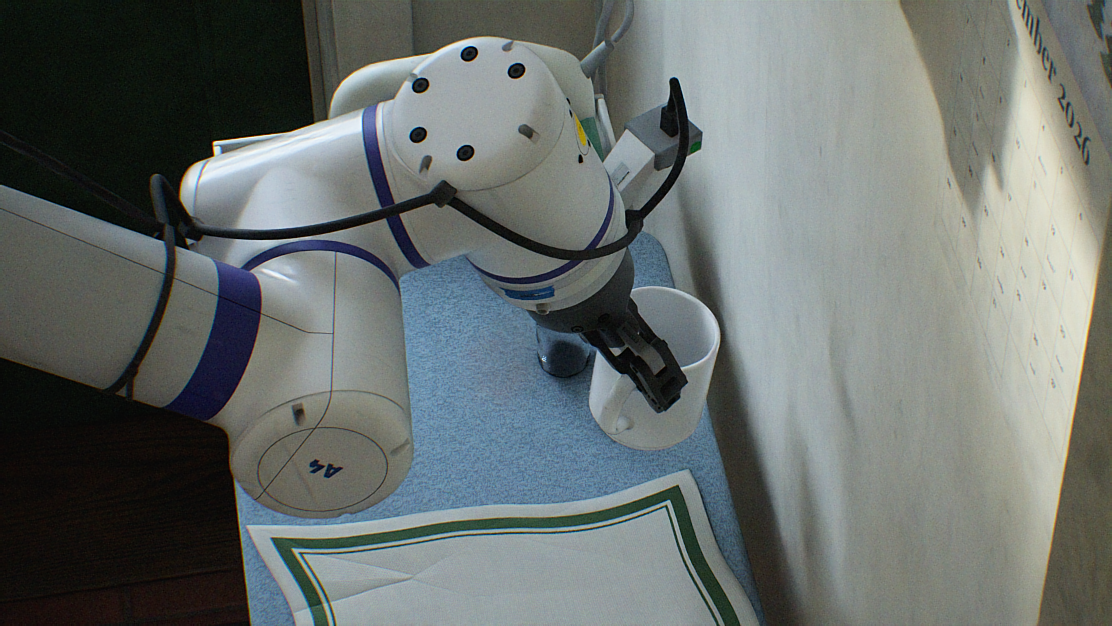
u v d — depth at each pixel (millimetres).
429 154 1606
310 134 1652
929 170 1439
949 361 1450
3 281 1460
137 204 2970
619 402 1855
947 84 1380
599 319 1772
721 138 2045
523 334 2080
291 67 2860
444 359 2062
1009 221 1277
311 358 1534
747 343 2050
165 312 1502
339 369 1531
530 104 1604
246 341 1525
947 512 1498
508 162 1594
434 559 1933
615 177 1753
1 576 3025
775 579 2064
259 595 1911
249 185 1640
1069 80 1161
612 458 1998
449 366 2057
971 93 1314
